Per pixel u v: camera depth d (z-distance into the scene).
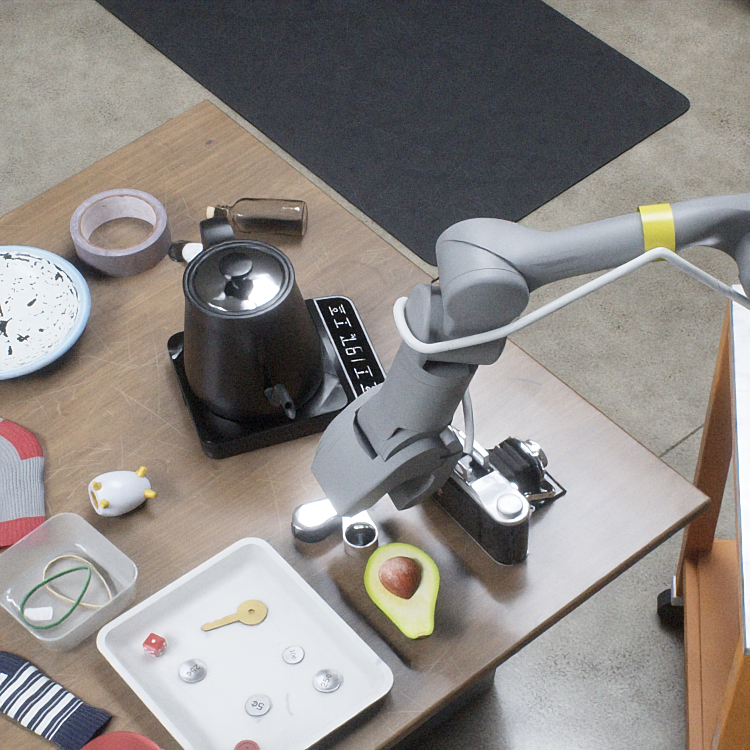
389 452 1.545
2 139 3.074
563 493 1.707
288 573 1.641
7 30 3.235
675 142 2.989
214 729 1.579
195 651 1.626
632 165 2.964
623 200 2.920
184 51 3.173
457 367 1.484
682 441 2.636
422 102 3.068
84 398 1.805
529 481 1.689
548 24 3.165
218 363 1.677
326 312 1.821
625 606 2.479
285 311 1.646
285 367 1.690
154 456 1.759
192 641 1.632
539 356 2.741
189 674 1.610
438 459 1.565
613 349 2.742
